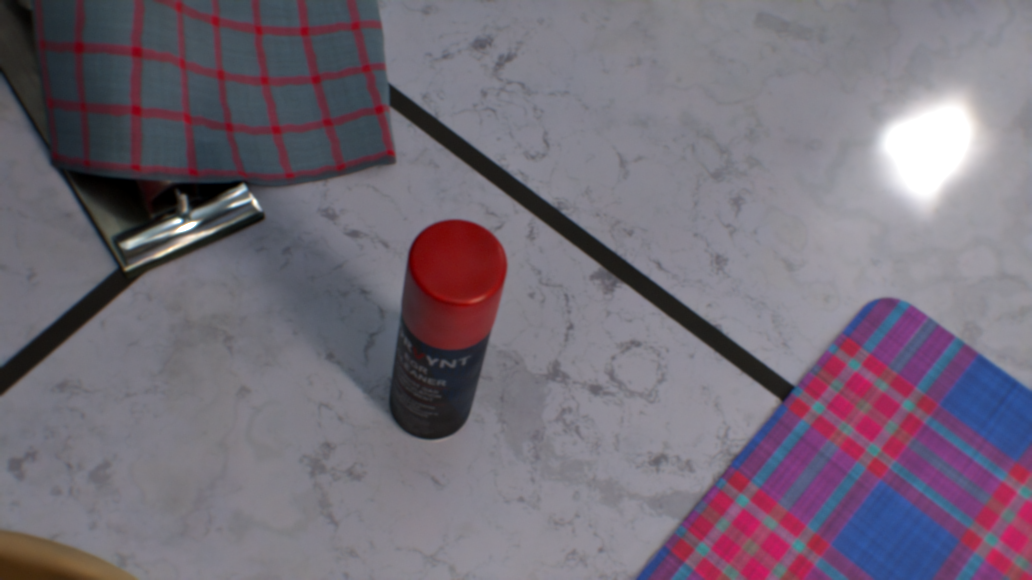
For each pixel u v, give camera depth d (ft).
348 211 2.704
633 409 2.591
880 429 2.629
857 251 2.808
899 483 2.585
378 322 2.606
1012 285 2.815
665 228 2.777
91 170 2.578
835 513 2.542
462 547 2.432
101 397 2.474
